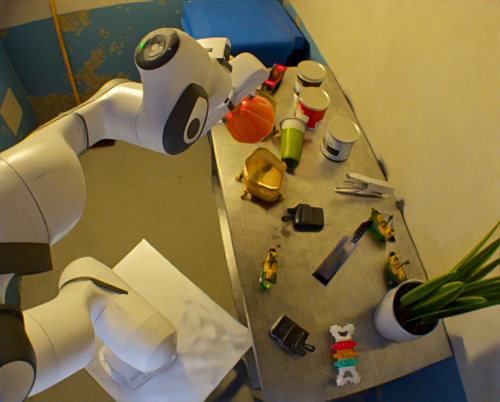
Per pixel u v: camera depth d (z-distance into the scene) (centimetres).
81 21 162.4
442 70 74.8
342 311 85.5
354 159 112.2
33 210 26.9
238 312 147.5
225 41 55.0
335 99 127.2
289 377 76.1
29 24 153.3
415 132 91.1
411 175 96.2
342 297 87.5
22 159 27.7
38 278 165.9
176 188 201.8
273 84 124.1
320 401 73.2
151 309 54.8
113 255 177.2
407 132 95.0
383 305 77.6
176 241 184.4
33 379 25.9
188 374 80.8
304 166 109.1
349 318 84.5
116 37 177.6
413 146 93.1
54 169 29.3
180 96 44.9
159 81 42.5
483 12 56.8
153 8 167.5
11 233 25.1
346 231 97.9
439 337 82.1
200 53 45.3
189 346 84.7
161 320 54.0
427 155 87.3
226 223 170.0
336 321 84.0
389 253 91.0
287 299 86.5
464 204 74.9
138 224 187.9
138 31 178.0
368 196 104.8
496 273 65.3
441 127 79.6
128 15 167.4
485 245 68.6
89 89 205.1
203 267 177.9
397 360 78.8
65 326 40.0
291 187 104.5
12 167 26.6
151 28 178.4
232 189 102.7
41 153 29.3
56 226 29.7
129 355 49.6
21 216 25.9
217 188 180.2
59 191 29.4
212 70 49.9
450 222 80.9
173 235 186.1
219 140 112.2
